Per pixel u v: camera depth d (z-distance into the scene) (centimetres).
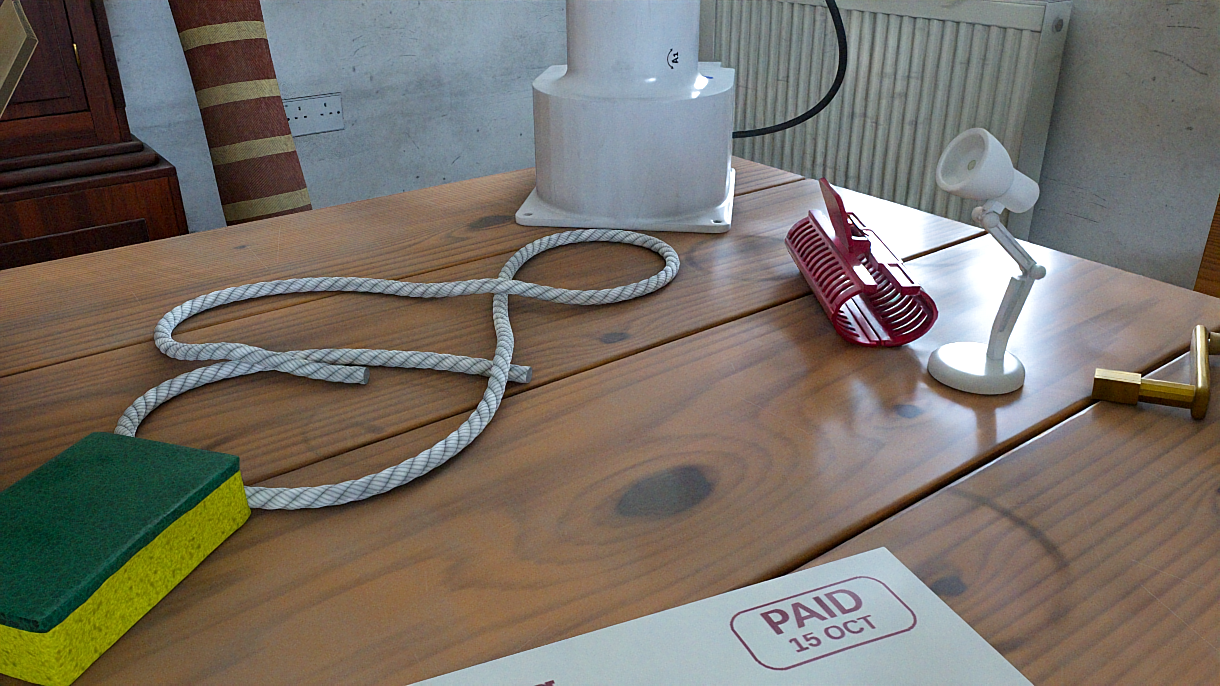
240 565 29.1
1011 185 35.9
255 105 185.8
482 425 35.6
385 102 234.9
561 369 40.7
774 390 38.9
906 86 198.1
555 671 24.9
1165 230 174.6
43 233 176.0
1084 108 180.7
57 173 175.9
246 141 185.6
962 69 186.6
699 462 34.1
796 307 46.5
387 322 45.2
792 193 63.4
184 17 180.4
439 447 33.7
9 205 171.3
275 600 27.7
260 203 187.9
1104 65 175.7
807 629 26.2
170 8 183.3
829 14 208.5
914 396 38.3
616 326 44.6
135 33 197.7
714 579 28.4
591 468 33.8
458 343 43.1
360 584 28.3
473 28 242.1
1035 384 39.2
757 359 41.4
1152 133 172.0
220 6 180.4
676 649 25.6
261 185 187.5
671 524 30.8
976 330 43.9
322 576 28.6
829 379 39.7
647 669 24.9
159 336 42.4
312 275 50.8
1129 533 30.2
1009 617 26.8
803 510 31.5
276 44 215.0
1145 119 172.4
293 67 218.9
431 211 60.6
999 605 27.3
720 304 46.9
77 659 24.9
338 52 223.9
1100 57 175.9
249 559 29.4
